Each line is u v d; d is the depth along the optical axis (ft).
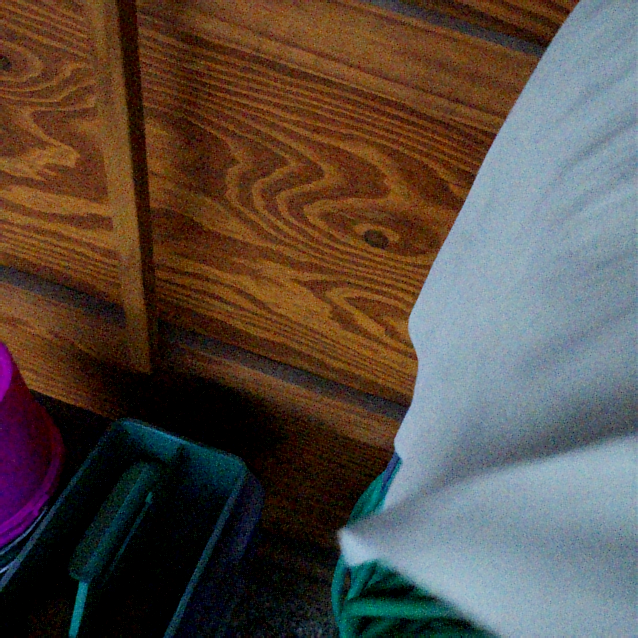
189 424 4.297
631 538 0.508
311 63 2.230
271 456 4.295
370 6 2.049
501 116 2.178
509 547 0.558
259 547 5.010
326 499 4.486
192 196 2.946
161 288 3.438
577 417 0.682
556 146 1.229
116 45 2.061
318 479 4.334
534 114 1.481
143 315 3.161
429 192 2.600
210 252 3.158
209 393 3.987
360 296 3.090
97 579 2.398
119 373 4.104
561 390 0.715
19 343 4.178
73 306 3.552
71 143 2.925
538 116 1.469
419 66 2.137
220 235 3.064
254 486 3.413
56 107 2.810
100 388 4.288
